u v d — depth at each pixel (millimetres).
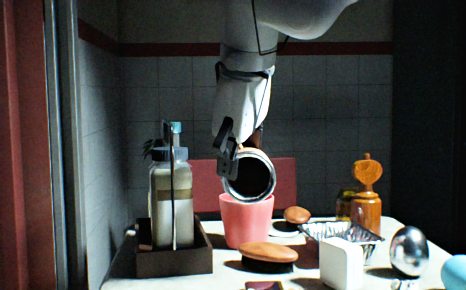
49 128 1219
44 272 1243
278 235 1096
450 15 1888
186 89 2414
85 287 1265
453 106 1881
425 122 2112
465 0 1799
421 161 2157
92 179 1708
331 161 2497
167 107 2415
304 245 1035
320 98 2463
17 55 1190
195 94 2419
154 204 871
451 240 1916
